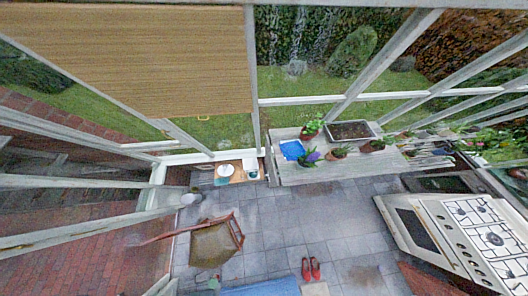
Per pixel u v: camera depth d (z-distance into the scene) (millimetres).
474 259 1048
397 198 1583
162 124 784
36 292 1402
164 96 546
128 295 1419
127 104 568
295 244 1704
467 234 1075
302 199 1985
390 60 533
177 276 1509
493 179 1357
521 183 1342
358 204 1983
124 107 632
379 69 572
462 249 1105
